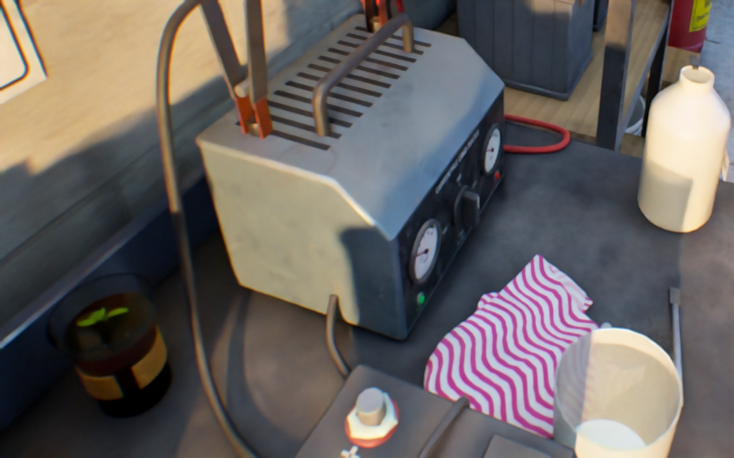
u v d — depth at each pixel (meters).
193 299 0.651
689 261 0.866
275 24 0.928
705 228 0.918
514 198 0.934
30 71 0.611
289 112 0.703
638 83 1.303
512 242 0.867
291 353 0.710
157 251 0.753
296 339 0.724
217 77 0.842
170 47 0.570
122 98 0.714
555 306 0.778
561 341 0.732
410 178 0.692
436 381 0.673
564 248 0.866
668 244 0.888
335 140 0.673
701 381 0.725
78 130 0.672
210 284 0.773
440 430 0.425
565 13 1.129
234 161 0.651
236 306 0.752
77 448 0.613
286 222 0.674
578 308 0.775
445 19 1.465
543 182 0.967
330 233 0.661
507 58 1.209
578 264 0.846
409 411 0.447
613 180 0.983
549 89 1.213
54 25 0.627
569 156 1.020
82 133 0.677
